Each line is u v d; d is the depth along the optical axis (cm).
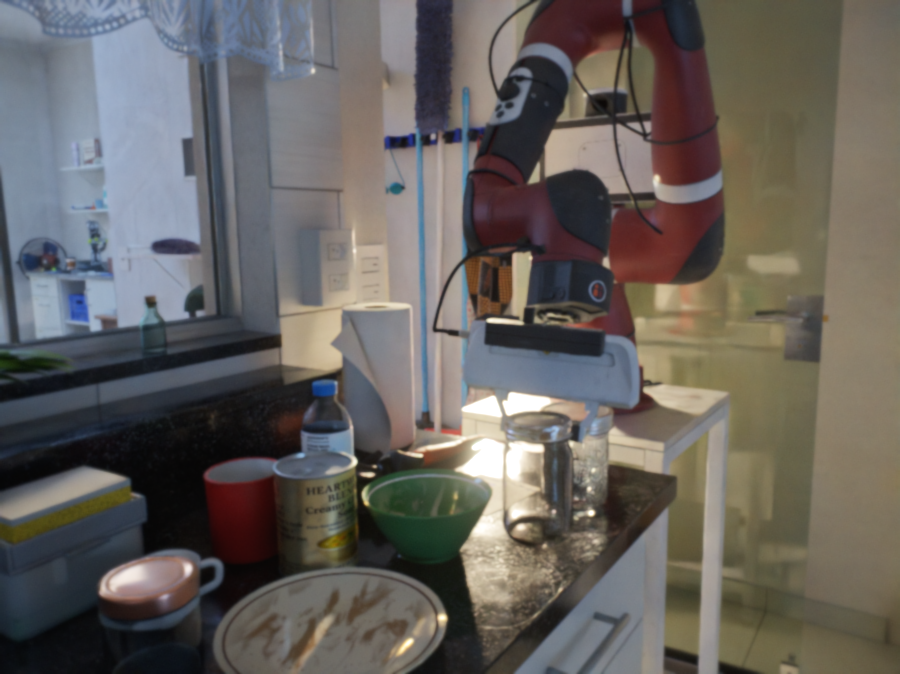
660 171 112.5
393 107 262.2
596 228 80.4
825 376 208.9
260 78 108.2
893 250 195.1
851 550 211.4
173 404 88.2
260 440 95.9
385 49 260.6
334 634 59.6
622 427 125.2
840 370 206.5
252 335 112.0
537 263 81.4
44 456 71.7
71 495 64.2
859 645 208.3
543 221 82.1
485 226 88.3
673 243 117.4
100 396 89.4
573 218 80.1
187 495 86.8
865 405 204.1
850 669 197.3
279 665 55.5
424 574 70.8
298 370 107.9
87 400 88.0
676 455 122.5
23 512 60.5
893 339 198.0
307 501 67.8
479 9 236.9
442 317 262.8
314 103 116.1
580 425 77.7
